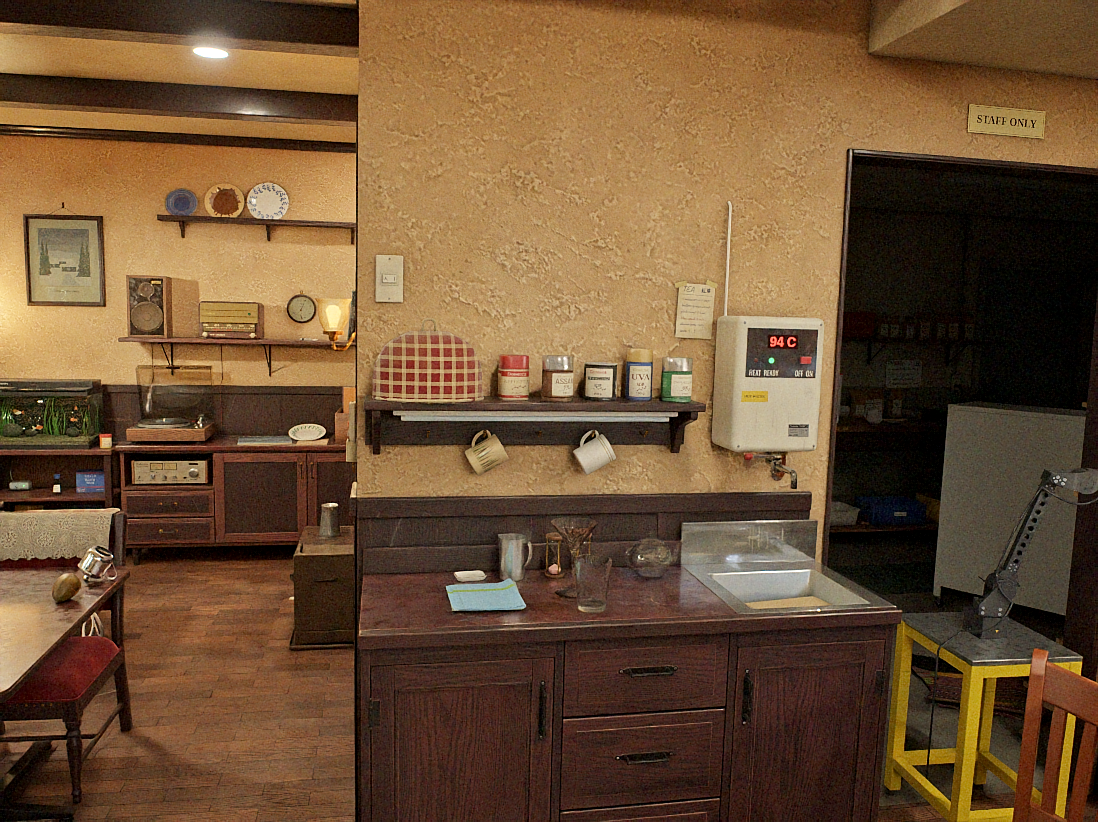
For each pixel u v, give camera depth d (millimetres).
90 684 2685
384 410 2216
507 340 2273
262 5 2958
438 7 2142
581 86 2232
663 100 2277
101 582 2788
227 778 2805
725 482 2439
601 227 2286
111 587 2747
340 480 5230
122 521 3033
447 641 1852
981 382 6555
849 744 2113
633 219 2300
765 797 2085
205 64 3743
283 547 5599
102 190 5208
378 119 2146
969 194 5399
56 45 3494
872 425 5578
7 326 5195
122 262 5278
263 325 5338
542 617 1953
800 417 2278
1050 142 2511
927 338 6144
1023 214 6233
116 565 3015
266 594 4658
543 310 2282
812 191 2387
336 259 5520
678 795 2030
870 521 5877
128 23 2884
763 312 2401
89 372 5315
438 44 2152
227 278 5407
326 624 3926
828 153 2383
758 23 2302
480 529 2312
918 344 6381
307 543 4078
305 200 5441
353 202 5499
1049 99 2495
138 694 3396
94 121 4931
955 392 6487
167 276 5338
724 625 1973
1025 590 4386
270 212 5376
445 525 2292
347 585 3923
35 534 2963
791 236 2390
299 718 3243
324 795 2725
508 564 2208
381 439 2223
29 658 2165
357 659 2297
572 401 2186
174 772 2829
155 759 2907
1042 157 2512
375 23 2118
